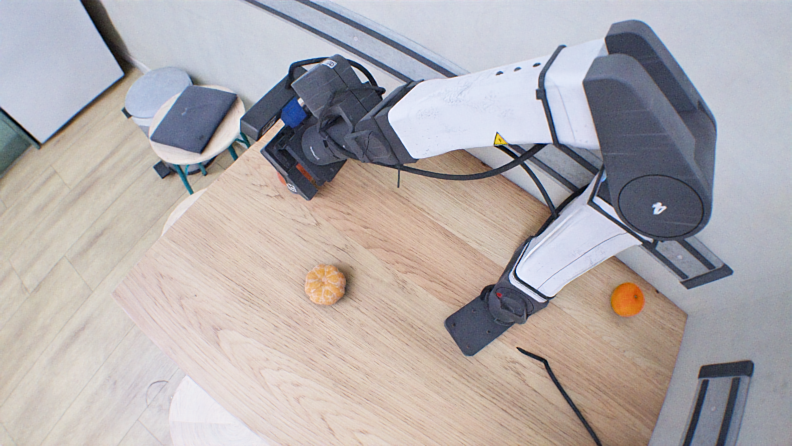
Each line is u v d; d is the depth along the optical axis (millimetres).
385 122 309
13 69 967
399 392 473
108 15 1226
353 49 603
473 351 499
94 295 1107
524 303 412
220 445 637
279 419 437
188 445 625
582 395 500
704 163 163
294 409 445
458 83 262
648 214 192
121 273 1157
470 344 502
